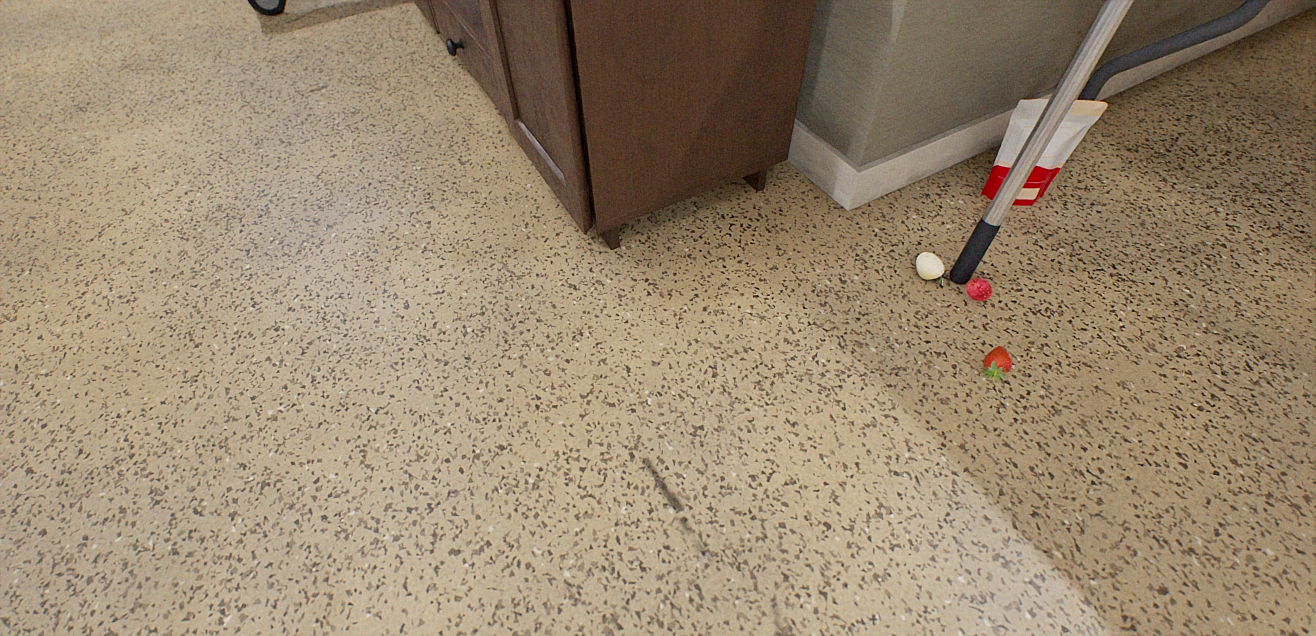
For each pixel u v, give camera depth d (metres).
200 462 0.830
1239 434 0.813
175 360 0.946
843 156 1.093
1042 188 1.109
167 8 1.806
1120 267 1.019
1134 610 0.677
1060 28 1.098
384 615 0.697
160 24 1.736
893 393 0.871
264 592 0.717
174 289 1.046
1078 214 1.107
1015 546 0.727
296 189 1.220
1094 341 0.921
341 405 0.884
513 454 0.826
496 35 0.998
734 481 0.792
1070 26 1.110
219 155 1.304
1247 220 1.084
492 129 1.339
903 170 1.129
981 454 0.806
